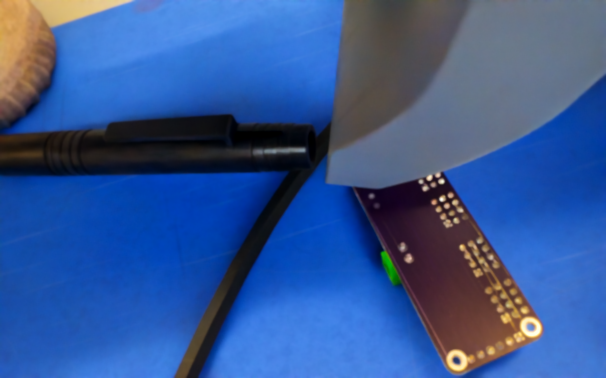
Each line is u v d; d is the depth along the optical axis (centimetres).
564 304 13.1
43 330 15.4
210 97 19.2
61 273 16.3
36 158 17.3
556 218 14.3
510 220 14.5
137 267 15.9
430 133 6.7
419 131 6.6
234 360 13.9
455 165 8.0
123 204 17.3
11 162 17.6
